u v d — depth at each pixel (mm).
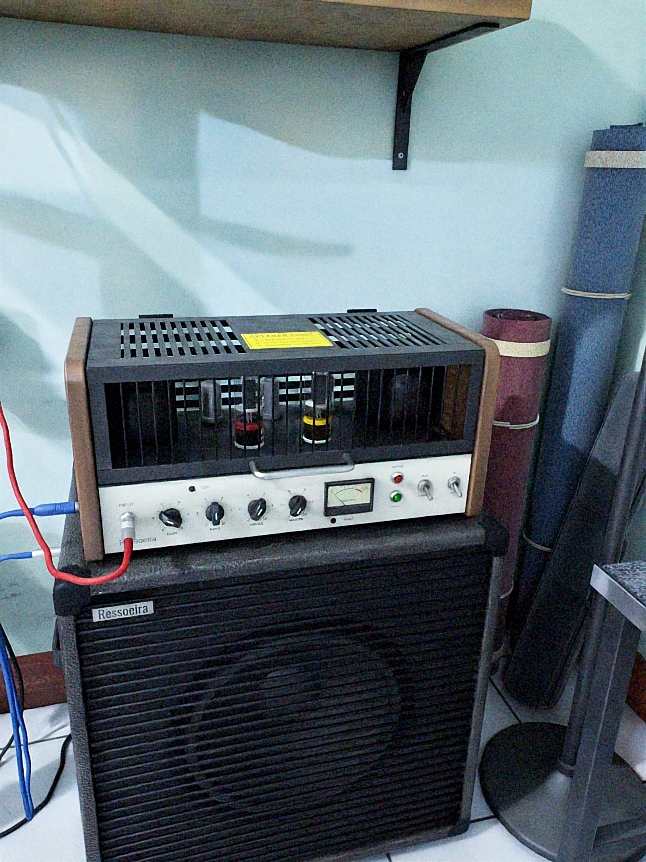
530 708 1208
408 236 1053
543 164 1070
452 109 1001
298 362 668
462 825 955
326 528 777
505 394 1068
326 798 872
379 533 770
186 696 754
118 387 719
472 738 900
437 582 792
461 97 999
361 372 863
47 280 937
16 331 951
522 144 1049
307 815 887
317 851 902
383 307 1084
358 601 773
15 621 1111
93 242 936
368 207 1020
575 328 1088
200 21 784
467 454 766
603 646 710
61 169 894
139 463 713
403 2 684
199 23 796
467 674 860
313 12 713
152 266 967
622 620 679
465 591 822
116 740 749
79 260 939
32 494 1041
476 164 1041
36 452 1019
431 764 917
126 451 653
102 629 695
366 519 761
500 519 1147
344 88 951
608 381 1118
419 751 890
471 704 888
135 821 812
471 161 1037
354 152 985
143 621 706
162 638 730
